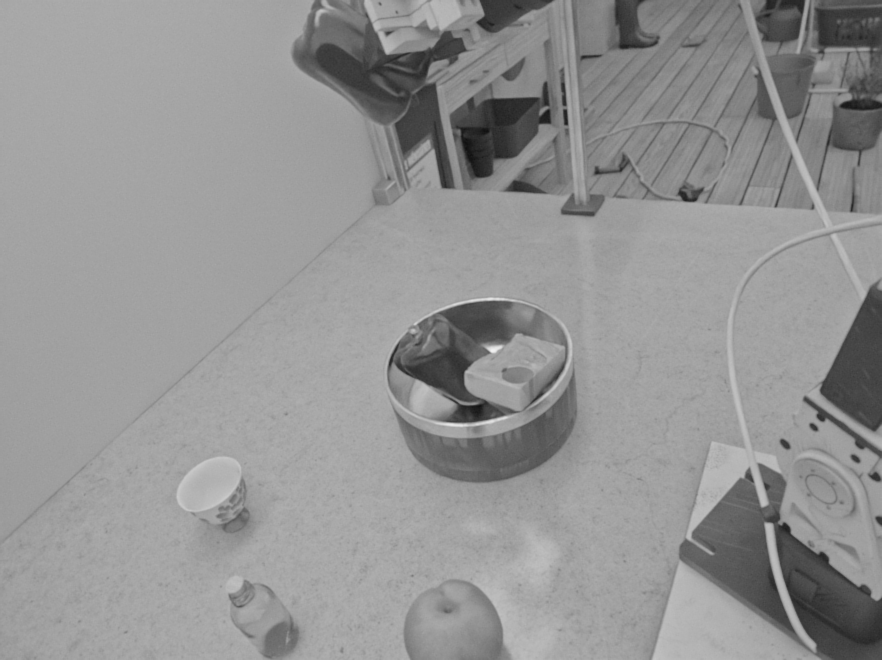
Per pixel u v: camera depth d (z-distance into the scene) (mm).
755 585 469
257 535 639
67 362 743
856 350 315
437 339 633
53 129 685
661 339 745
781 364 672
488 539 579
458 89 2100
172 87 805
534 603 520
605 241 944
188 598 595
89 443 785
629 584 515
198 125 849
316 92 1036
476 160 2532
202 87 844
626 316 793
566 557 547
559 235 987
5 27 625
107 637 578
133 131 769
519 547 565
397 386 699
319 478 684
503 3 424
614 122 3536
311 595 571
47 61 667
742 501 528
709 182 2762
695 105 3491
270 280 1017
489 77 2259
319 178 1078
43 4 653
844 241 819
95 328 768
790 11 3946
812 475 379
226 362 903
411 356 640
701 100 3532
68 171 708
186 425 807
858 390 325
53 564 664
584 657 477
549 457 635
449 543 584
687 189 1930
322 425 752
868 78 2614
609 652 476
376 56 452
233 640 550
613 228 969
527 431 594
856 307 716
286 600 572
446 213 1133
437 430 594
